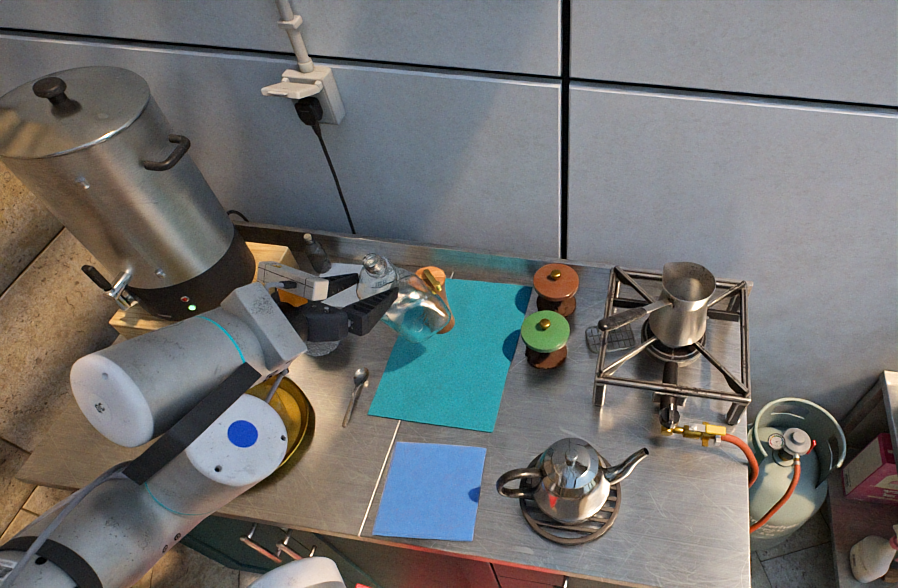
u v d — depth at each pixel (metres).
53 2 1.004
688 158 1.054
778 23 0.842
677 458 1.045
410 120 1.085
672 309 0.991
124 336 1.175
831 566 1.776
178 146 0.904
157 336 0.566
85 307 1.576
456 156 1.137
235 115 1.142
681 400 1.031
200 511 0.615
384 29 0.947
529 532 0.969
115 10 0.997
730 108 0.962
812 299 1.306
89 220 0.902
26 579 0.486
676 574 0.930
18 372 1.420
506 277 1.294
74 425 1.086
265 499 1.003
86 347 1.595
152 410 0.532
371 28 0.949
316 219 1.356
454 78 0.999
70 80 0.883
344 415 1.097
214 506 0.613
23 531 0.565
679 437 1.069
